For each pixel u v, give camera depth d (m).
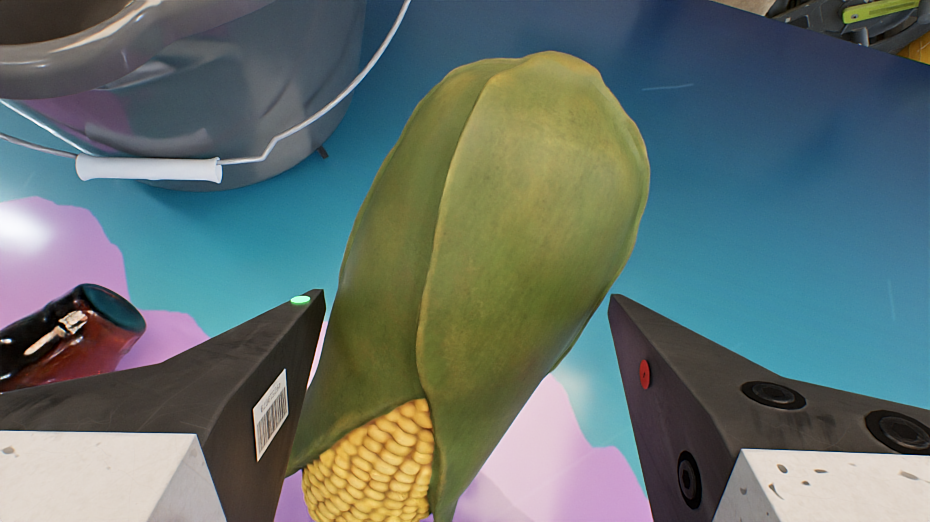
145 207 0.434
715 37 0.542
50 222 0.424
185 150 0.343
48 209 0.427
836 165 0.500
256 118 0.337
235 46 0.267
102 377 0.086
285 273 0.424
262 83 0.307
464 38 0.518
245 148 0.365
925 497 0.062
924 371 0.437
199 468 0.071
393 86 0.493
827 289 0.455
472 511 0.375
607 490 0.387
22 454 0.068
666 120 0.503
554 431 0.398
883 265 0.467
